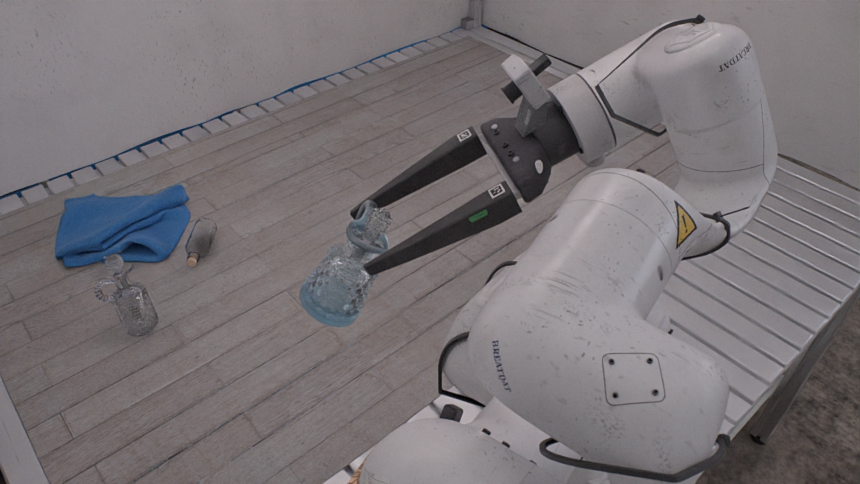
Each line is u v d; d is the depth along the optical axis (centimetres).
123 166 136.3
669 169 133.2
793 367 152.5
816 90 126.9
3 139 121.7
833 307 104.3
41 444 85.2
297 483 81.2
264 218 121.0
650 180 40.1
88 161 134.2
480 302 58.7
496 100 154.9
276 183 129.4
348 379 93.3
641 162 135.1
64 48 120.3
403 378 93.4
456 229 54.5
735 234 46.7
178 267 110.9
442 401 90.7
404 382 92.9
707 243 43.9
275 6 145.9
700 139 48.7
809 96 128.3
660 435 31.5
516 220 120.6
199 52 138.8
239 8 139.6
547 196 126.2
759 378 94.4
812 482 163.9
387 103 153.7
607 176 40.9
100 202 121.4
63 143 129.1
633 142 140.9
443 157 61.1
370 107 152.3
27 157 126.1
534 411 35.0
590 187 40.9
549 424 34.8
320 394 91.3
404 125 146.2
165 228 118.2
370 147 139.3
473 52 174.7
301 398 90.8
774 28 127.8
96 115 130.5
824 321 102.1
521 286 36.7
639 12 149.0
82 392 91.5
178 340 98.7
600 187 40.4
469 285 107.7
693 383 32.2
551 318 34.6
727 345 98.3
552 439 39.3
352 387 92.2
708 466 31.9
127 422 87.8
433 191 127.4
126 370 94.4
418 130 144.6
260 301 104.9
